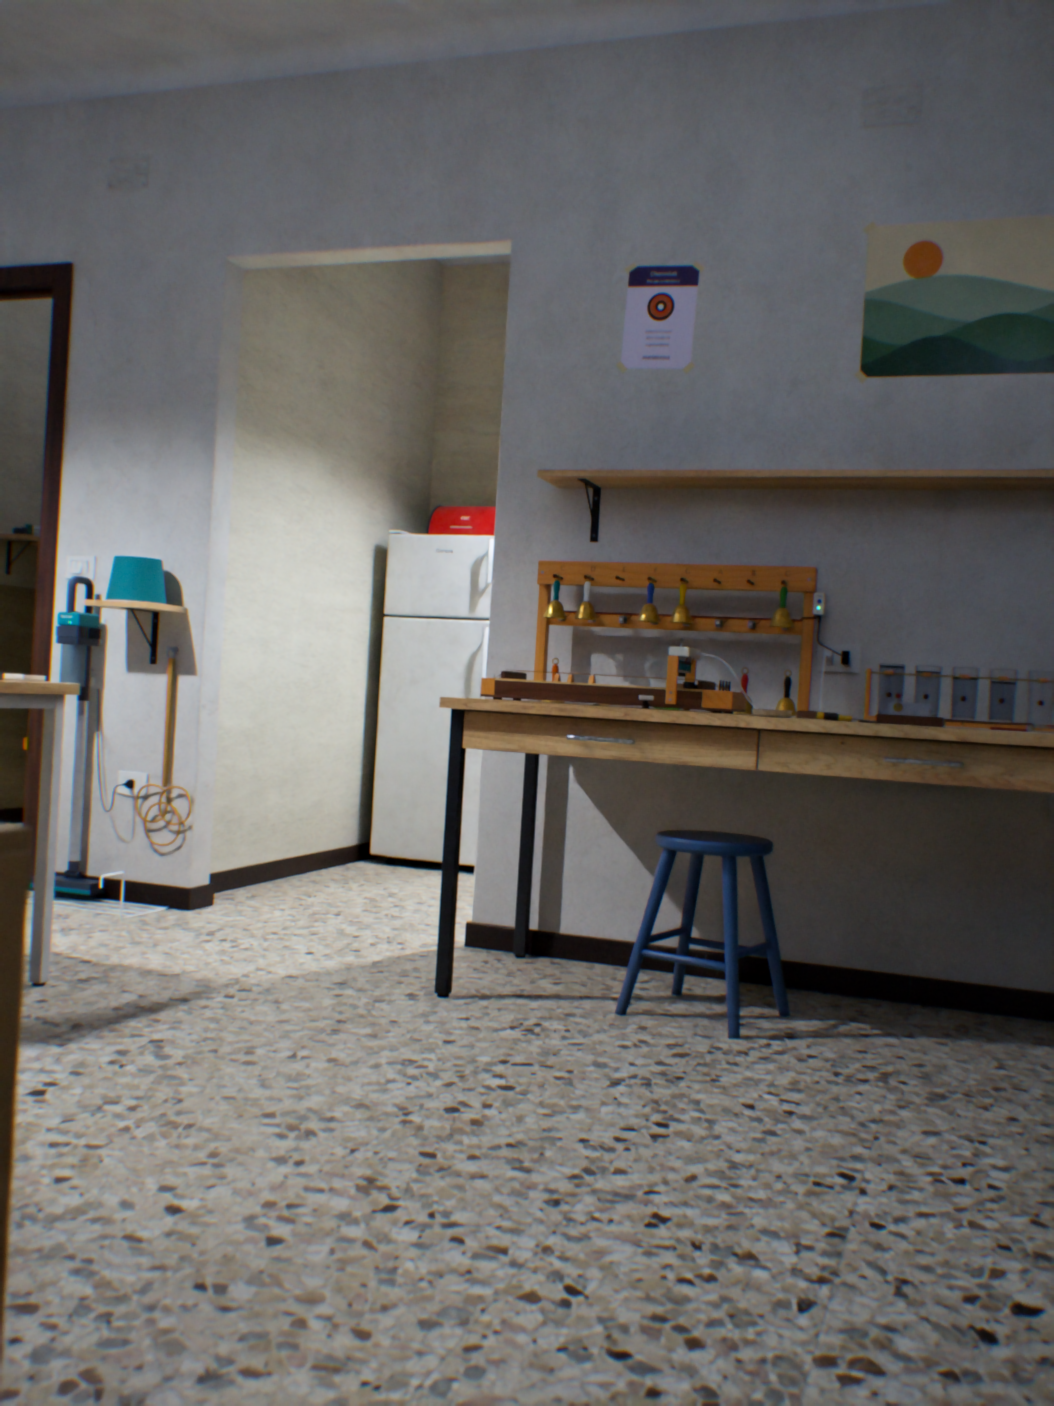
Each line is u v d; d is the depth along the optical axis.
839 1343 1.638
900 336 3.630
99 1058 2.650
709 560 3.800
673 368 3.842
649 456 3.862
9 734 6.382
